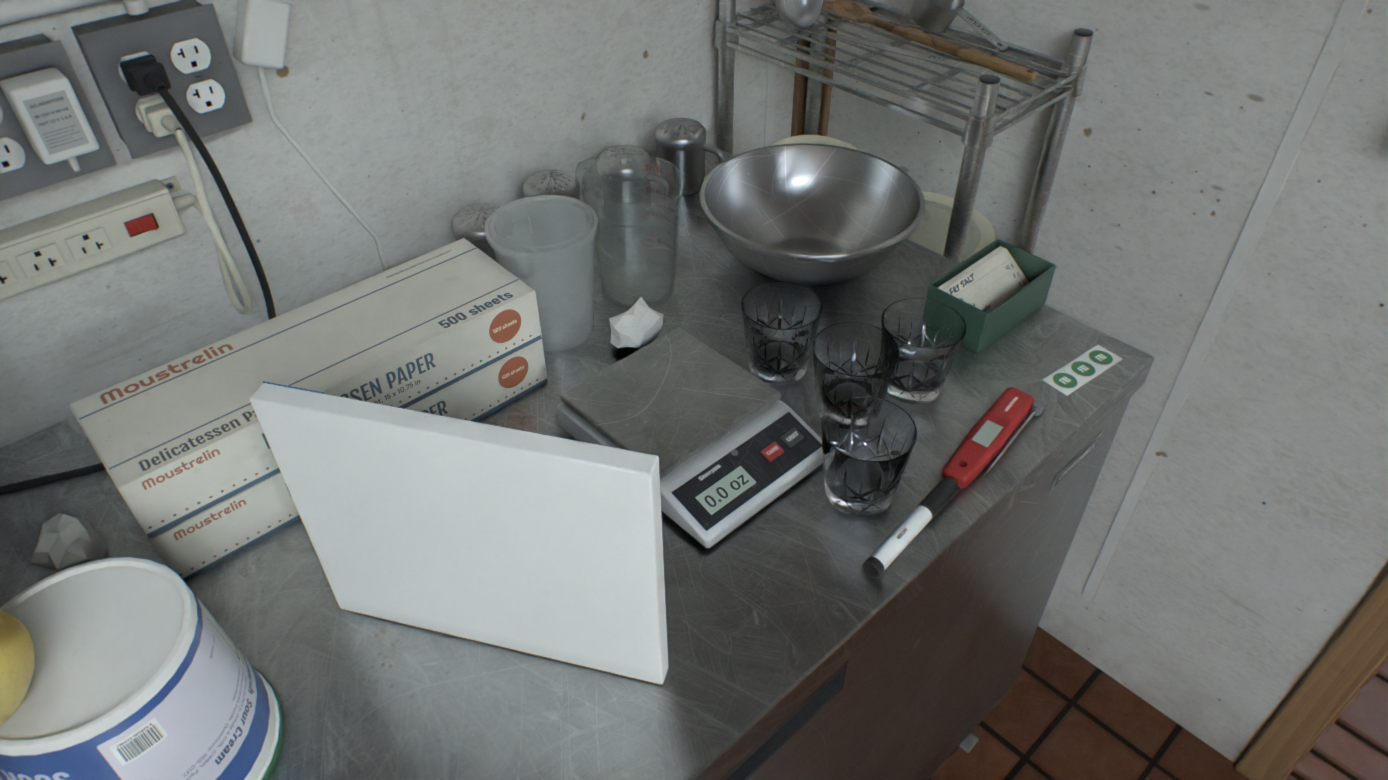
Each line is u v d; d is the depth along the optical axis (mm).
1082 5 1179
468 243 985
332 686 727
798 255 1016
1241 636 1439
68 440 941
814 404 970
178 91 866
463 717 706
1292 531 1294
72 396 980
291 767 677
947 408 964
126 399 800
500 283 928
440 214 1190
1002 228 1423
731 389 914
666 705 712
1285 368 1197
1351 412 1161
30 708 552
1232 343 1235
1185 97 1137
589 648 716
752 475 859
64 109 777
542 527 630
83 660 577
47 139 779
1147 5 1121
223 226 1004
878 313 1090
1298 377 1190
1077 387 986
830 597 786
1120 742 1598
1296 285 1141
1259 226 1139
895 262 1171
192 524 781
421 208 1166
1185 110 1144
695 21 1331
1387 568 1218
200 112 887
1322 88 1023
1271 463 1271
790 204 1227
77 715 549
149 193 907
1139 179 1227
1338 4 980
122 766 565
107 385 1000
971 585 979
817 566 811
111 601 610
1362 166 1031
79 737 539
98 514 865
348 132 1050
